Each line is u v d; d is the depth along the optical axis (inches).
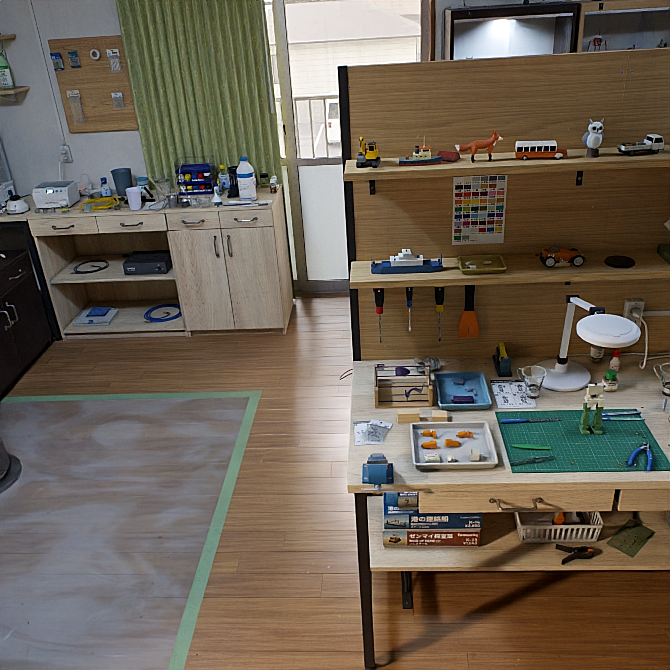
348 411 123.99
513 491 63.27
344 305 165.28
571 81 67.52
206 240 142.63
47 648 82.08
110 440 120.22
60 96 149.92
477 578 87.78
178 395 132.38
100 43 143.57
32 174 158.66
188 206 140.83
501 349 79.54
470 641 79.51
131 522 101.02
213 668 78.31
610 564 78.64
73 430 123.72
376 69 67.86
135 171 157.14
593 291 78.10
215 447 116.53
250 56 142.33
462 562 80.22
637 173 71.50
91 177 158.32
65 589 90.19
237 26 139.48
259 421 122.80
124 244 162.29
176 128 149.45
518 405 72.98
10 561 95.35
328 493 104.23
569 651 77.58
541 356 82.16
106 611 86.54
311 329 154.70
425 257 77.11
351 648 79.61
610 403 72.42
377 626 82.12
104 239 161.92
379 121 70.24
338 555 92.74
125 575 91.77
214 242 141.21
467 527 80.68
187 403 129.66
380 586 87.55
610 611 82.08
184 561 93.42
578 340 81.19
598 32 138.03
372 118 70.13
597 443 66.31
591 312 63.42
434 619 82.54
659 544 80.92
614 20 136.86
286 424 121.45
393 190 73.61
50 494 107.90
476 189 73.11
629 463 62.76
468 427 69.60
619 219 73.94
